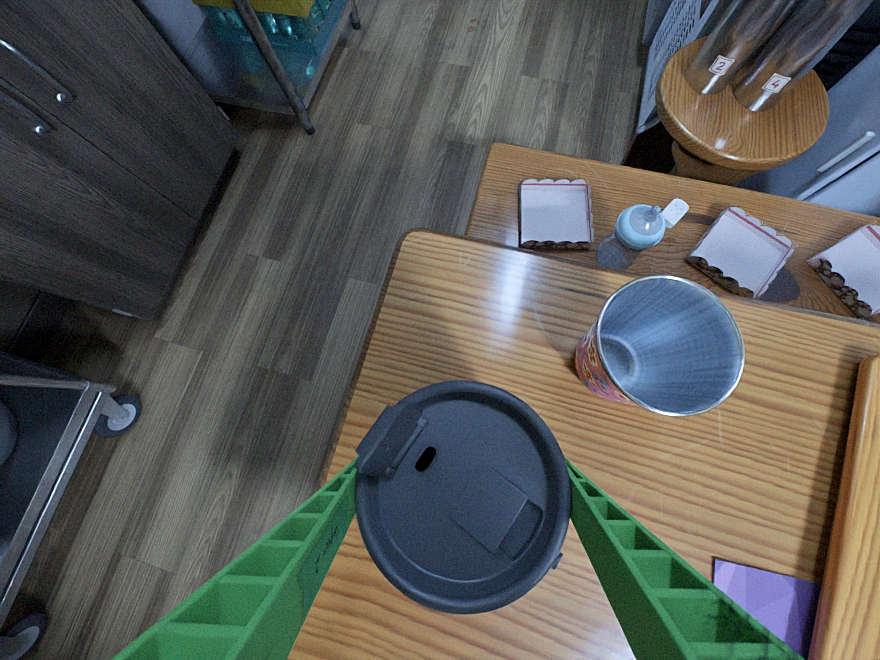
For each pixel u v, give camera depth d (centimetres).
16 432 82.2
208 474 98.1
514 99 126.0
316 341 106.5
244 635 7.2
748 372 28.2
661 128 91.1
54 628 90.0
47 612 91.0
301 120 119.4
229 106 131.5
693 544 25.3
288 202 119.5
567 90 125.9
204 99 101.6
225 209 120.0
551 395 28.5
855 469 24.6
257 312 109.8
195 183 105.5
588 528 12.1
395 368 29.7
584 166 69.4
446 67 131.2
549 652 24.1
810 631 23.5
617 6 135.2
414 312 30.8
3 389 86.4
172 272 105.2
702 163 75.0
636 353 28.6
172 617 7.6
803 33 55.8
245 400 103.0
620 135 120.0
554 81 127.2
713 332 21.3
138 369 106.9
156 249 98.5
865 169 65.1
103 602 91.1
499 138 122.0
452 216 115.1
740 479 26.3
